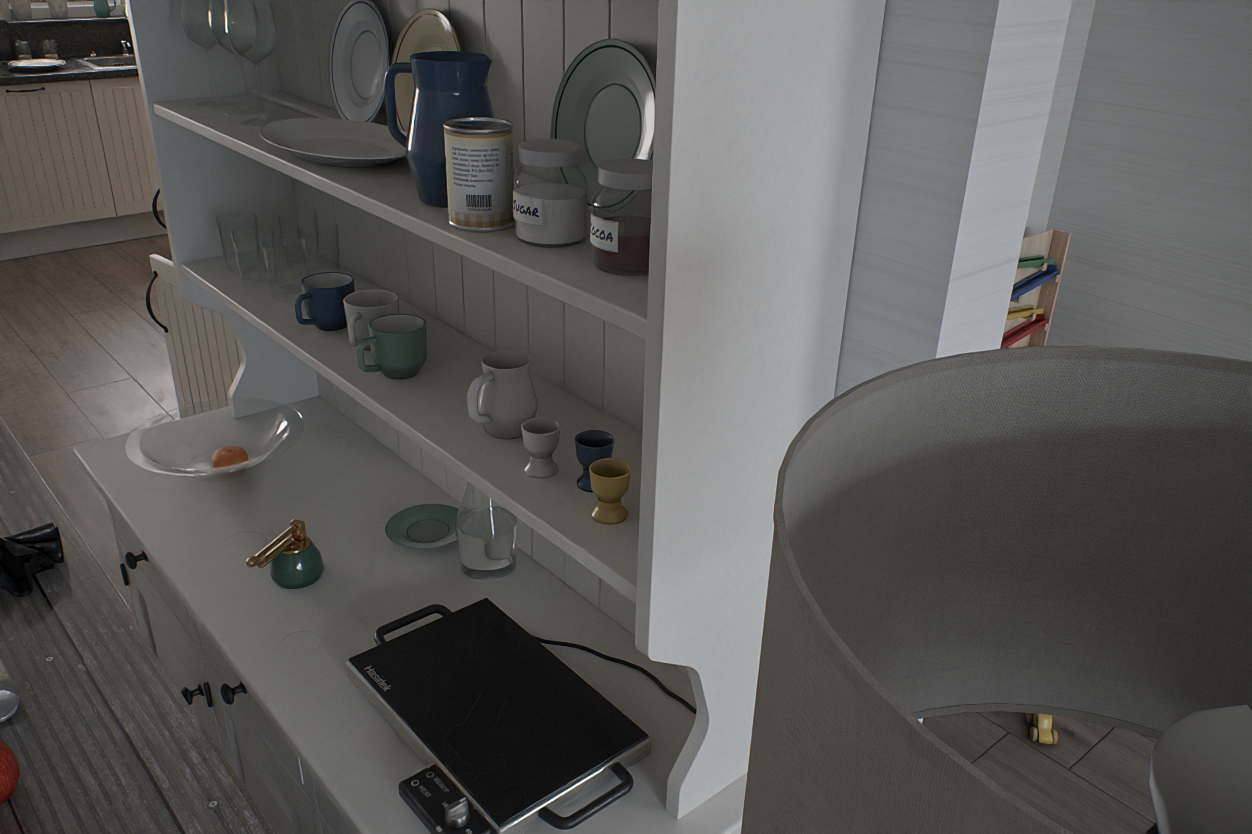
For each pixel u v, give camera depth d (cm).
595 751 123.8
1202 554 55.7
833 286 101.7
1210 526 54.9
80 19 560.1
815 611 31.8
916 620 58.2
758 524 108.4
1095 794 228.0
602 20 118.3
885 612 56.6
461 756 122.5
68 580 153.5
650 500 96.2
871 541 53.1
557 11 124.0
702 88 80.7
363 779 124.3
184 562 163.5
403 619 146.4
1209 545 55.3
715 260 89.0
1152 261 298.2
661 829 118.8
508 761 121.9
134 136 546.3
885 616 56.8
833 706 31.2
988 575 58.2
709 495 100.9
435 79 114.5
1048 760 236.8
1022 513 56.4
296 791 149.1
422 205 121.9
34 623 144.3
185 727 127.2
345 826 133.4
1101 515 56.4
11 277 510.1
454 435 132.0
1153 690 60.1
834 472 47.8
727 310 92.4
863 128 95.7
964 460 53.9
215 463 184.7
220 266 189.2
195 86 180.8
